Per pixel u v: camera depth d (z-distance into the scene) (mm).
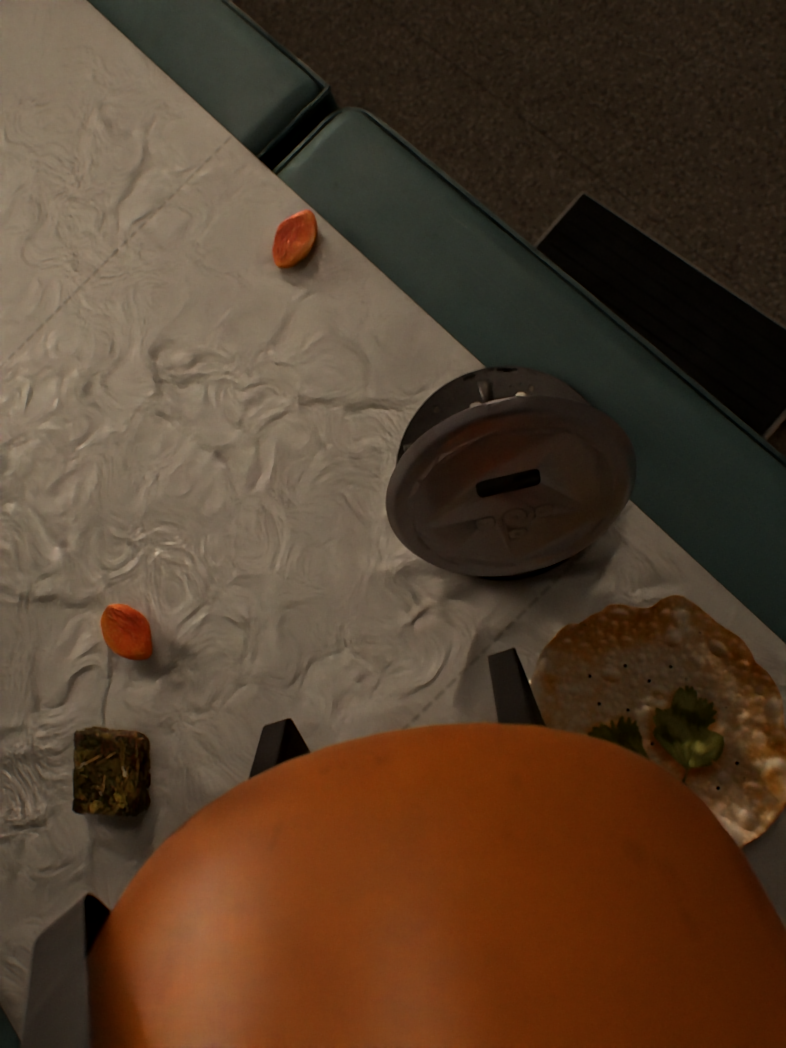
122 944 64
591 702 398
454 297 462
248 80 525
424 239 473
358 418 459
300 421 466
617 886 54
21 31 573
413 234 475
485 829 58
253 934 55
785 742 367
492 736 70
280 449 465
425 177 482
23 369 515
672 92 1206
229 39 535
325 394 466
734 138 1171
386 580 436
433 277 467
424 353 458
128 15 558
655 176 1185
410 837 58
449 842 57
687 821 63
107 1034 55
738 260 1134
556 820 59
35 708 466
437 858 56
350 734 424
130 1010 55
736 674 384
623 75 1229
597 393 433
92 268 520
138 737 433
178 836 74
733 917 55
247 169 509
